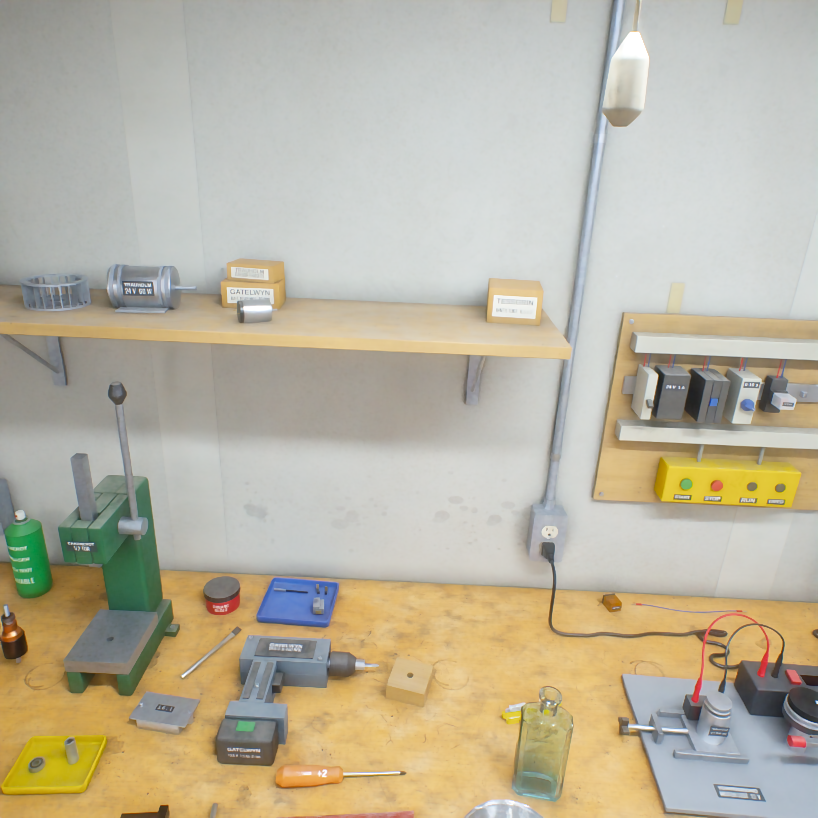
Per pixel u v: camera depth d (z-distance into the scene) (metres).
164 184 1.136
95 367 1.271
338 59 1.055
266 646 1.153
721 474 1.248
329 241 1.165
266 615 1.311
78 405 1.303
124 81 1.076
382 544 1.406
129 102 1.088
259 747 0.979
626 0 1.012
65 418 1.315
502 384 1.259
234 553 1.427
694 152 1.092
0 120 1.106
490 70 1.054
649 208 1.128
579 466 1.321
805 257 1.151
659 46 1.035
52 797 0.939
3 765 0.984
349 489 1.357
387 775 0.990
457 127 1.088
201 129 1.101
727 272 1.165
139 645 1.132
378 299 1.203
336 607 1.346
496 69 1.054
